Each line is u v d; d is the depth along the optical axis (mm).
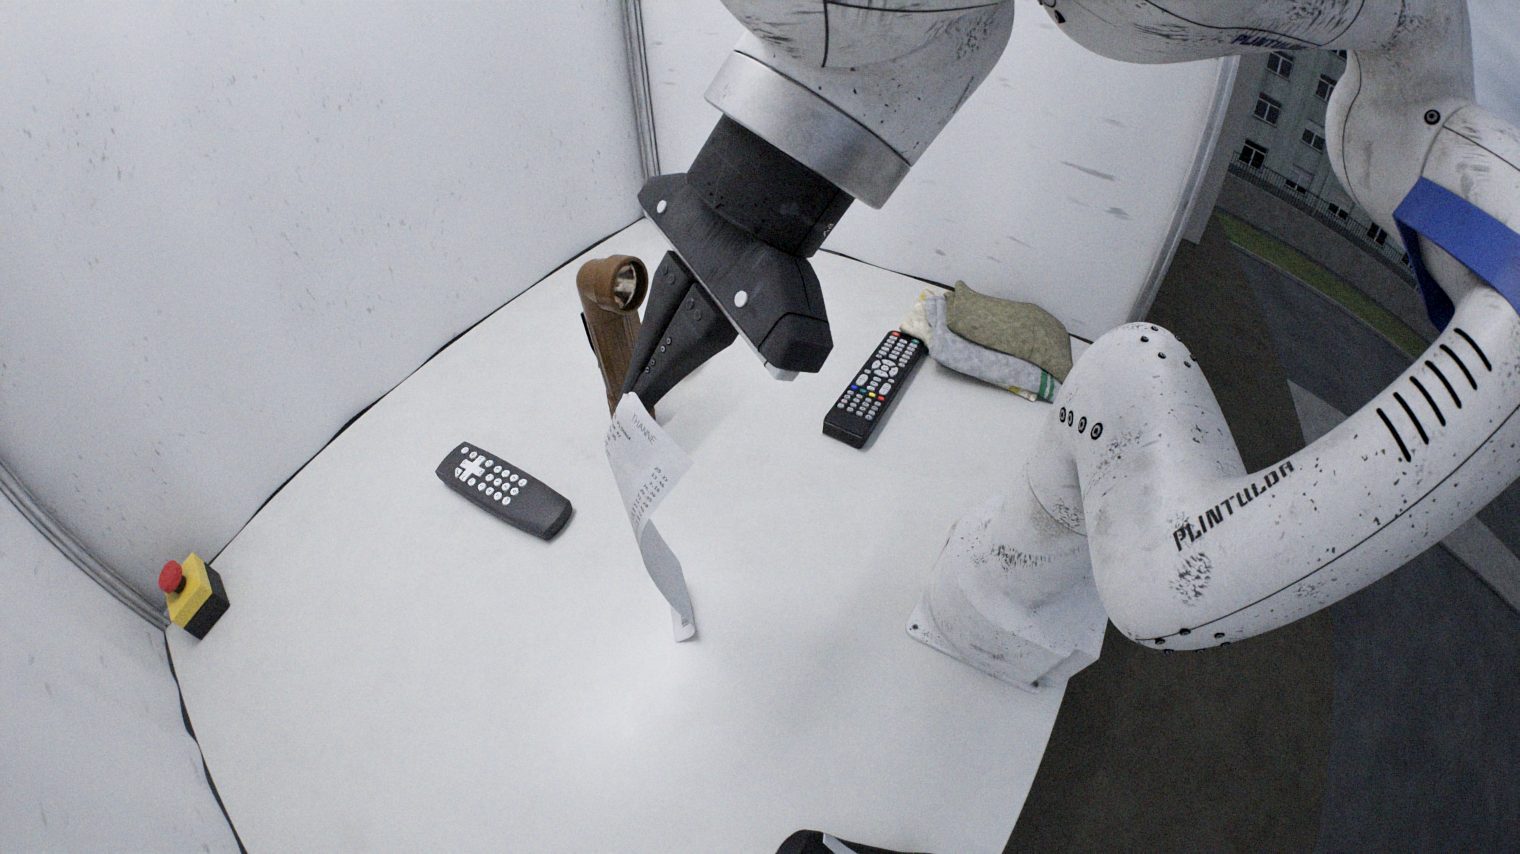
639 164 864
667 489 228
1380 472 71
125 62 144
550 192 734
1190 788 764
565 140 710
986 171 586
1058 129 488
